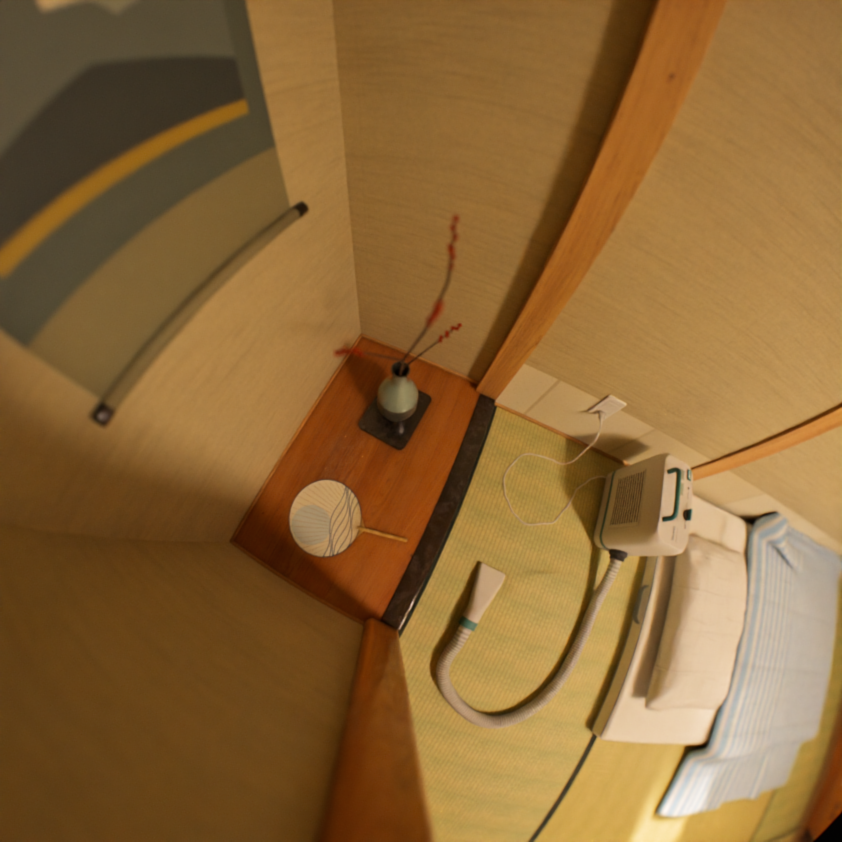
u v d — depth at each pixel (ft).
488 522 2.811
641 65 0.521
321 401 3.186
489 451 3.178
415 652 2.217
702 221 0.908
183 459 1.559
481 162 1.372
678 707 1.192
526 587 2.463
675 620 1.685
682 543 1.684
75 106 0.383
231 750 0.448
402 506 2.661
